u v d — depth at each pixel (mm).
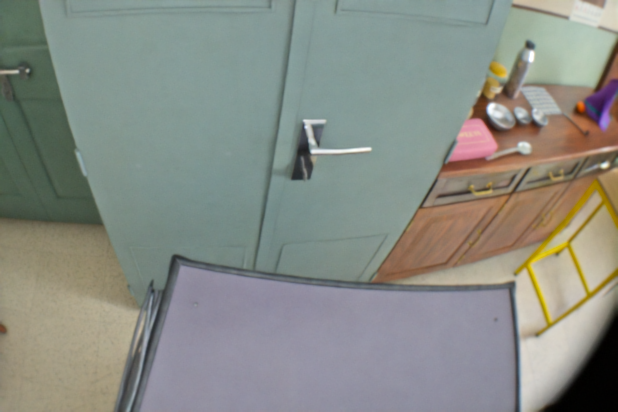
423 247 1393
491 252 1563
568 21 1220
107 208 999
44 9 630
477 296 569
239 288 616
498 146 1136
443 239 1372
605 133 1179
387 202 1044
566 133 1182
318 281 618
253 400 469
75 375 1296
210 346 537
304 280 621
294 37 689
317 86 767
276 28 681
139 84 746
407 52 720
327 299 597
